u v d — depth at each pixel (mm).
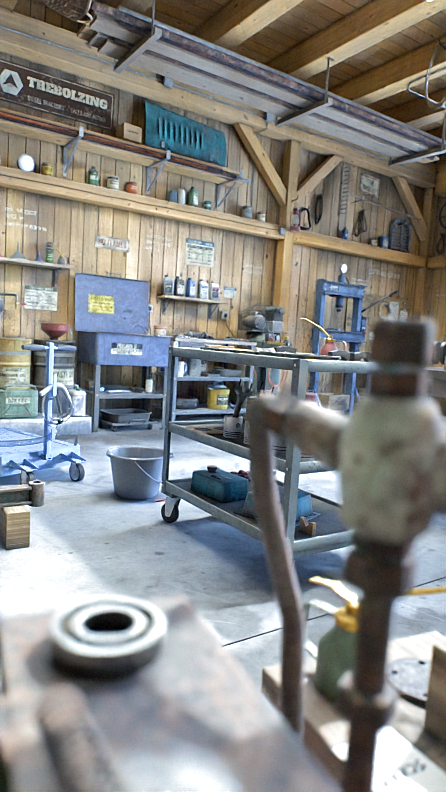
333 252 7086
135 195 5385
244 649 1596
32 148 4938
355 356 2035
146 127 5398
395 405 303
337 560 2311
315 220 6779
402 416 300
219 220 5941
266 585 2030
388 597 317
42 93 4921
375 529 307
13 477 3271
